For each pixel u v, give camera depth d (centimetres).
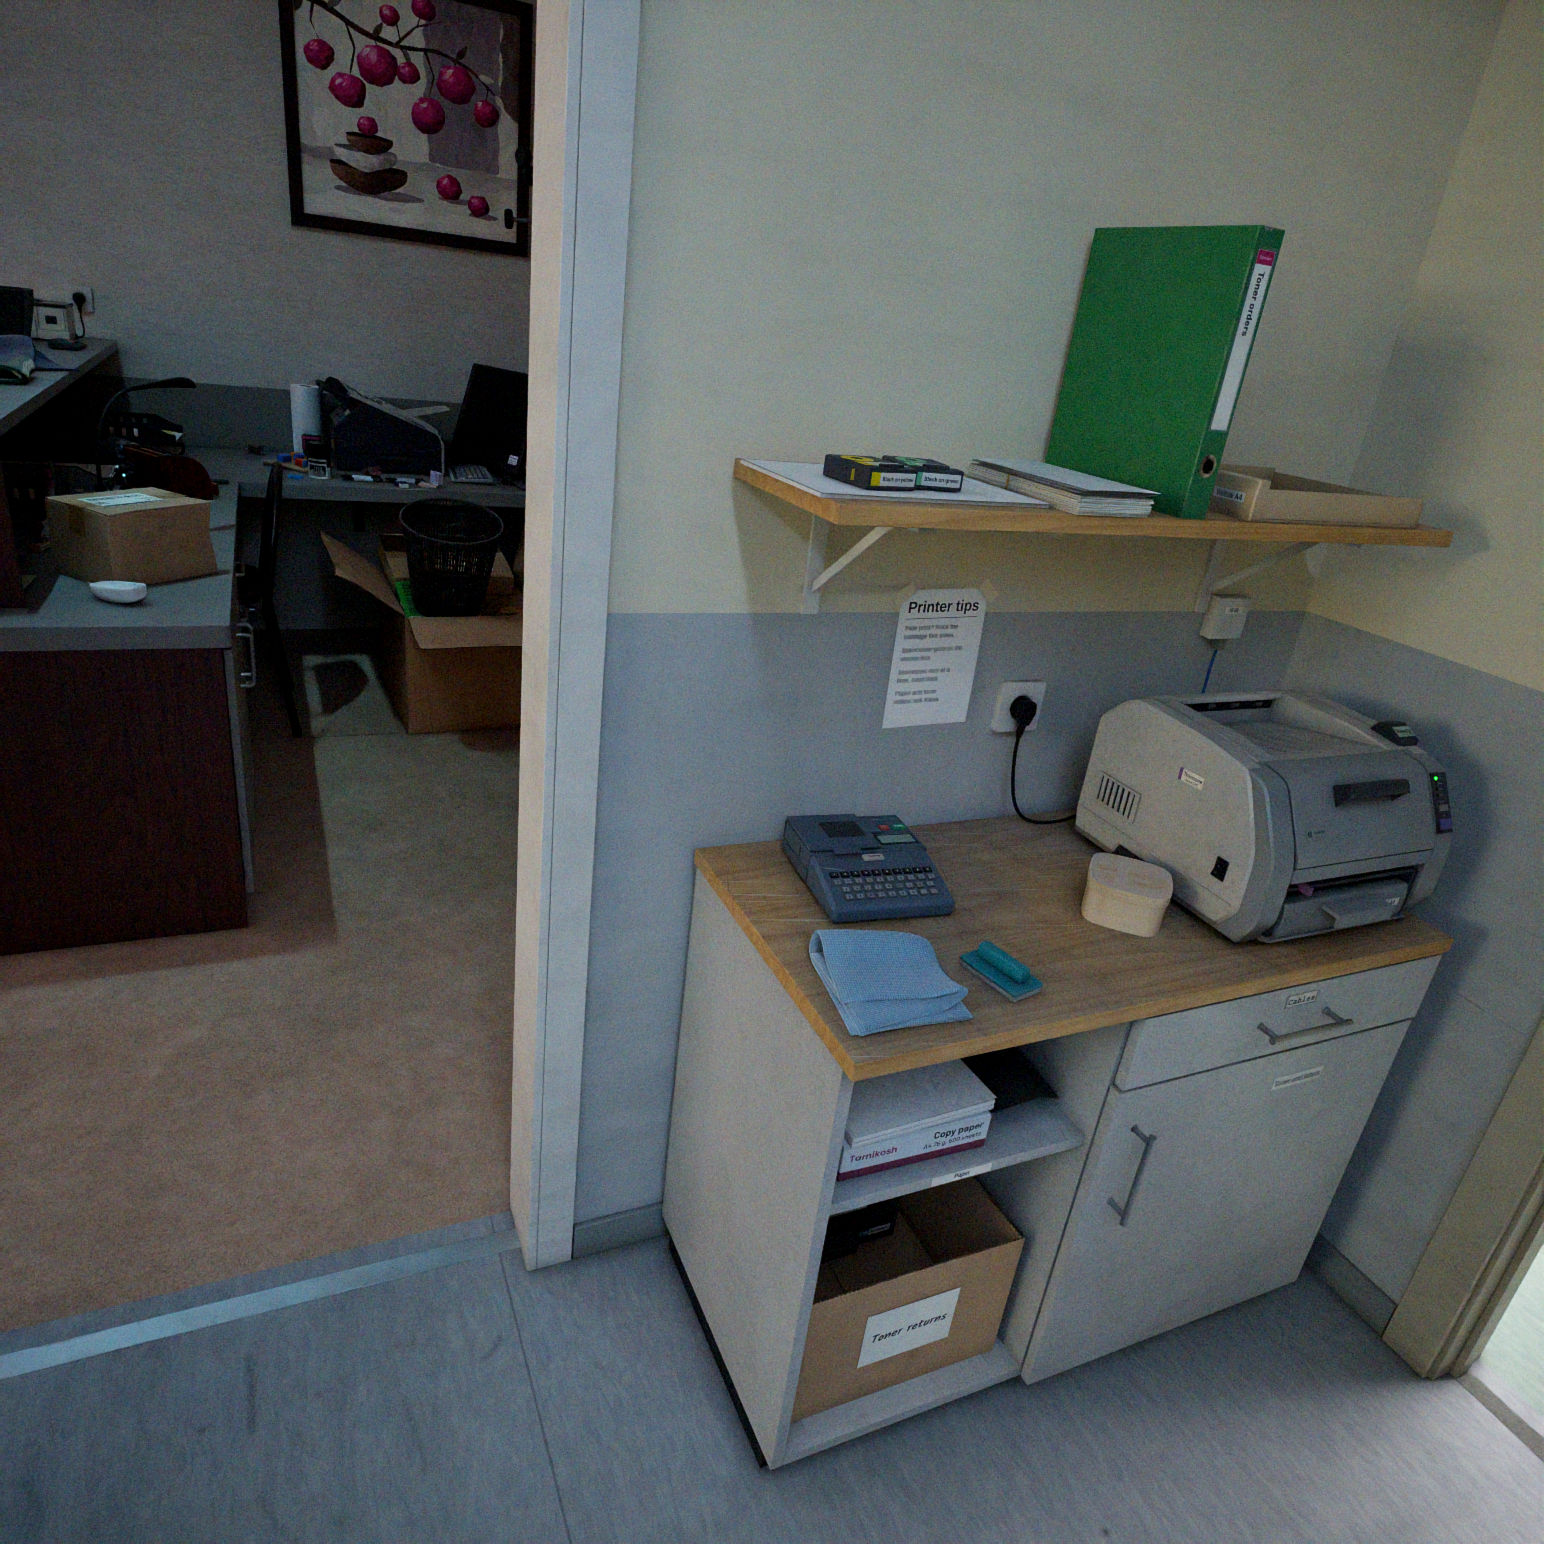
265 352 401.0
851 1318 138.8
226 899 241.6
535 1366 154.8
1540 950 151.5
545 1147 160.1
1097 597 161.5
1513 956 155.0
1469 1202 161.8
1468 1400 168.1
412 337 419.3
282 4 359.3
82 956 229.5
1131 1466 151.5
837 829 145.9
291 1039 213.1
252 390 402.7
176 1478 135.1
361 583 336.2
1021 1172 151.8
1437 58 146.2
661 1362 157.8
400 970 238.2
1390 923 151.9
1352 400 166.3
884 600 145.8
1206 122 135.7
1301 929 141.2
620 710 136.1
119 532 227.1
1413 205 155.2
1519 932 154.0
